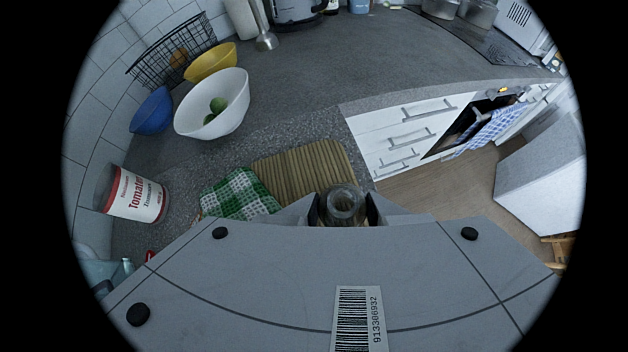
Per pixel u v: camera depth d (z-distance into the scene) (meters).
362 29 0.363
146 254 0.157
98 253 0.136
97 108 0.183
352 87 0.253
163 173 0.230
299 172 0.195
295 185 0.189
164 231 0.183
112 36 0.176
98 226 0.158
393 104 0.271
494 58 0.285
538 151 0.550
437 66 0.269
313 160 0.200
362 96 0.242
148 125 0.230
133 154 0.278
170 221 0.189
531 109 0.618
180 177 0.220
